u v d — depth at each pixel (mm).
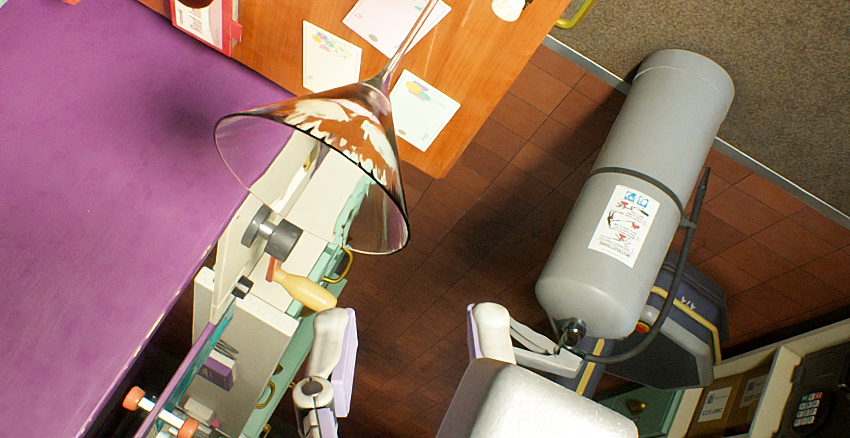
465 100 721
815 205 2039
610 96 2070
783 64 1737
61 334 791
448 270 3387
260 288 1666
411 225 3207
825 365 2255
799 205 2070
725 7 1689
